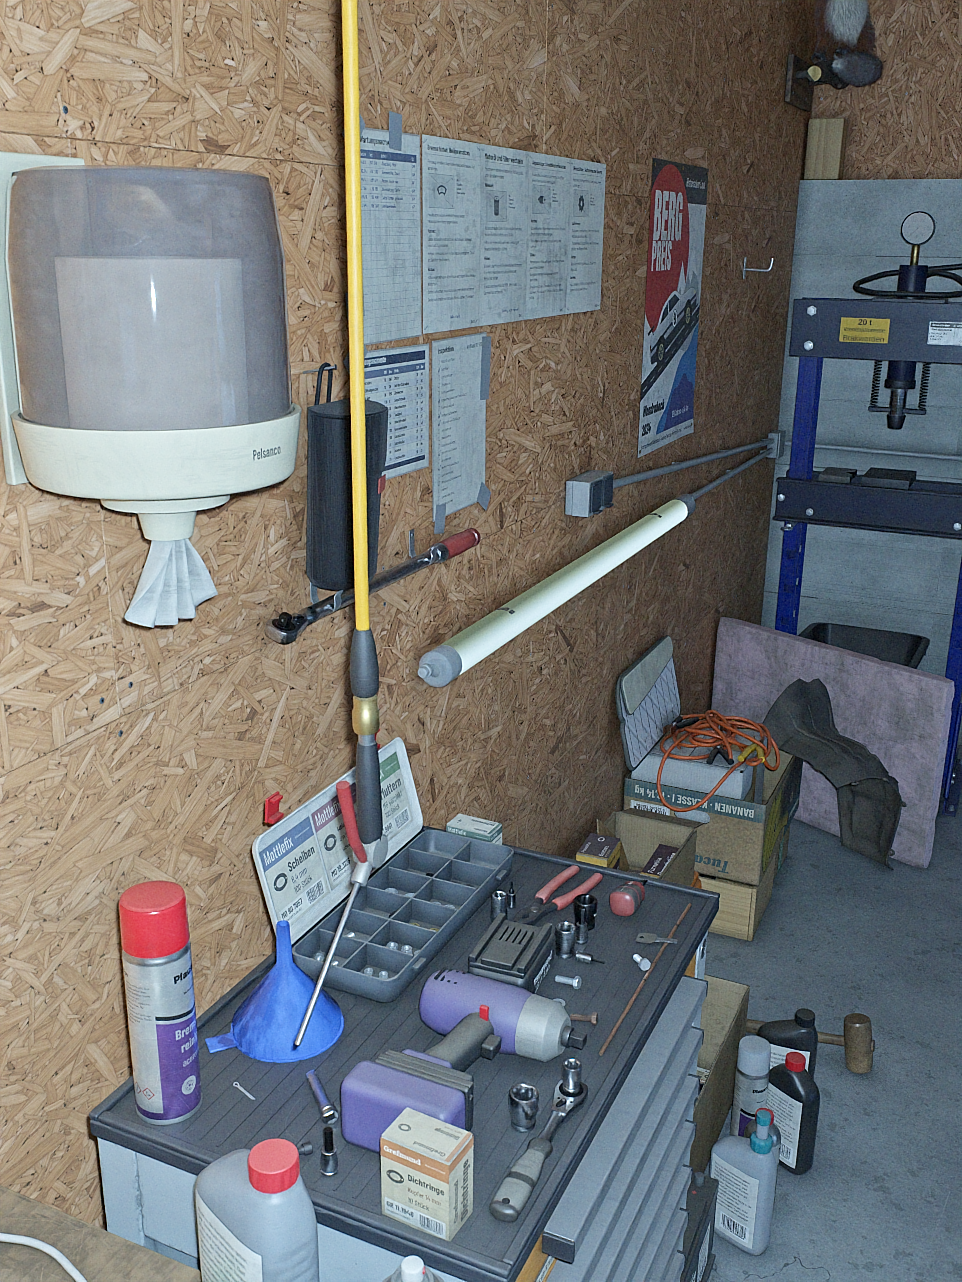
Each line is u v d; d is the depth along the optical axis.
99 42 1.247
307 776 1.830
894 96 4.190
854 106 4.251
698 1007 1.533
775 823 3.395
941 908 3.488
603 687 3.086
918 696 3.586
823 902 3.513
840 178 4.291
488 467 2.261
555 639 2.718
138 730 1.459
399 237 1.843
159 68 1.331
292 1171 0.959
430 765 2.218
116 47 1.269
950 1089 2.745
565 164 2.381
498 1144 1.200
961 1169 2.509
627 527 3.076
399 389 1.910
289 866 1.490
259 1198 0.957
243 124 1.474
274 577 1.674
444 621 2.185
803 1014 2.529
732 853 3.282
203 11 1.381
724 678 4.116
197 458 1.093
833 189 4.263
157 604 1.222
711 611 4.028
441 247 1.968
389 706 2.039
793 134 4.113
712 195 3.340
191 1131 1.213
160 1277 1.142
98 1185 1.514
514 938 1.440
